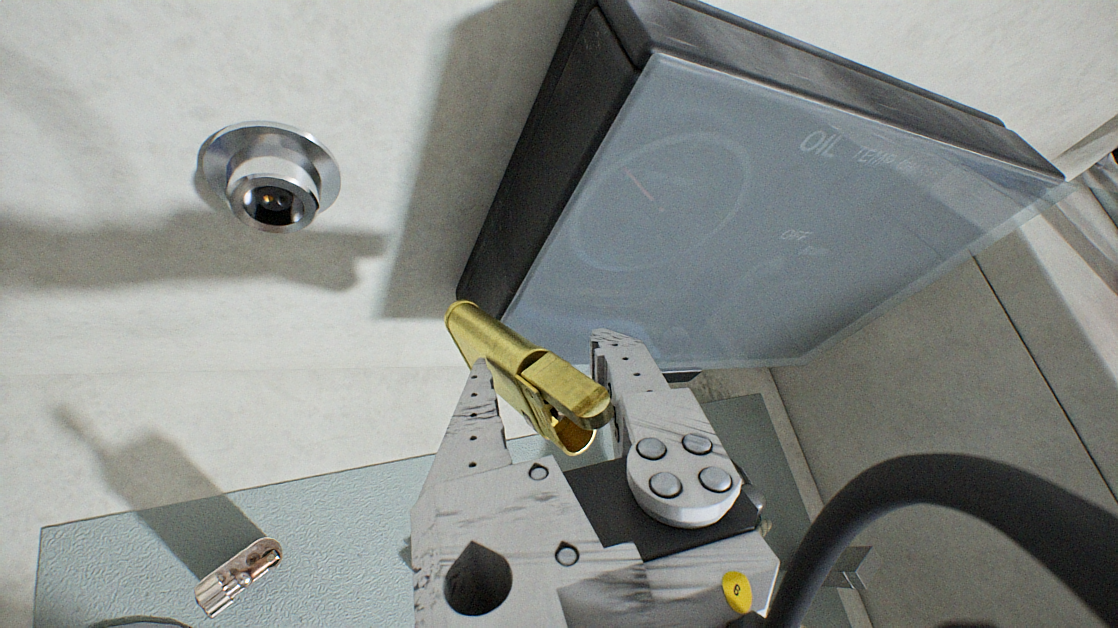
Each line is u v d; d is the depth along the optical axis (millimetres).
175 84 154
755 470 429
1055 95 261
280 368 299
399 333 299
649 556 93
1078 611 312
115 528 240
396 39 159
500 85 180
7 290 204
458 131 192
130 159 170
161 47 145
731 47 150
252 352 279
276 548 217
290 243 219
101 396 258
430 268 256
